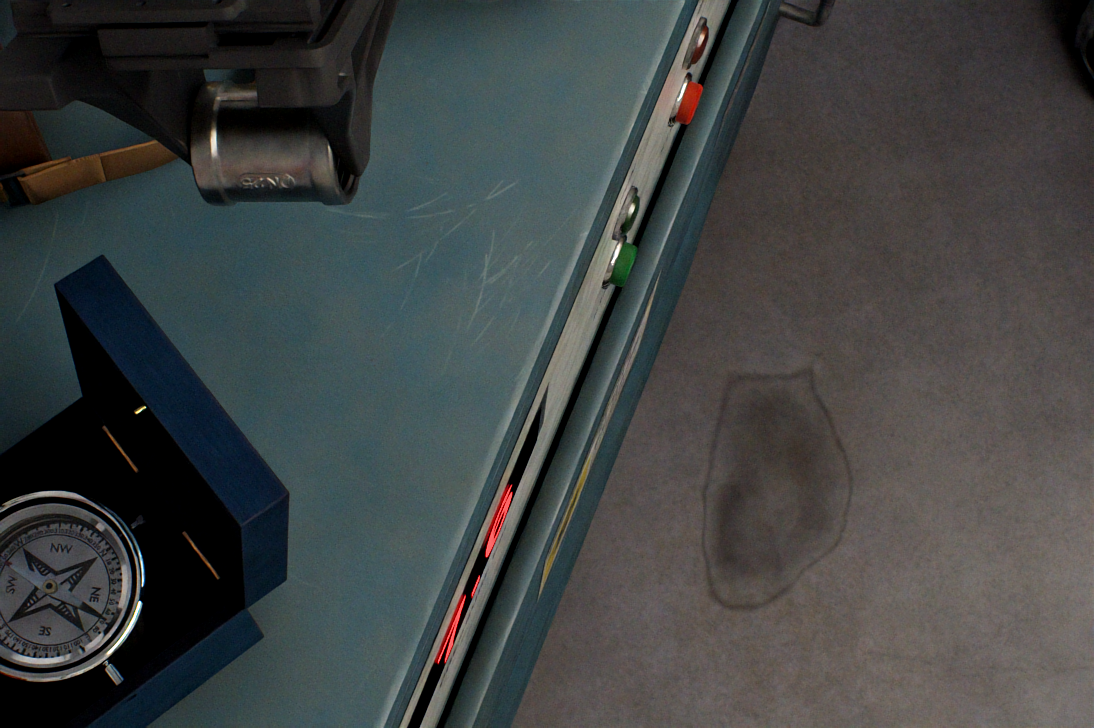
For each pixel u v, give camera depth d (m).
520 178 0.792
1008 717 1.727
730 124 1.460
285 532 0.616
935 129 1.916
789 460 1.797
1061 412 1.825
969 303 1.857
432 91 0.803
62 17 0.472
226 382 0.758
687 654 1.733
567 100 0.805
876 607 1.755
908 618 1.753
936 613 1.756
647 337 1.378
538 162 0.795
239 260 0.775
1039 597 1.765
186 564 0.729
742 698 1.723
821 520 1.780
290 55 0.469
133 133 0.791
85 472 0.738
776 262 1.862
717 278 1.853
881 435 1.809
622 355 1.096
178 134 0.566
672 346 1.829
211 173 0.574
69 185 0.741
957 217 1.886
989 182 1.900
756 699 1.723
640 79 0.809
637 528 1.769
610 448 1.361
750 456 1.797
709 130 1.140
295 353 0.763
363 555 0.738
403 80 0.804
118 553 0.671
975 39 1.952
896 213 1.884
